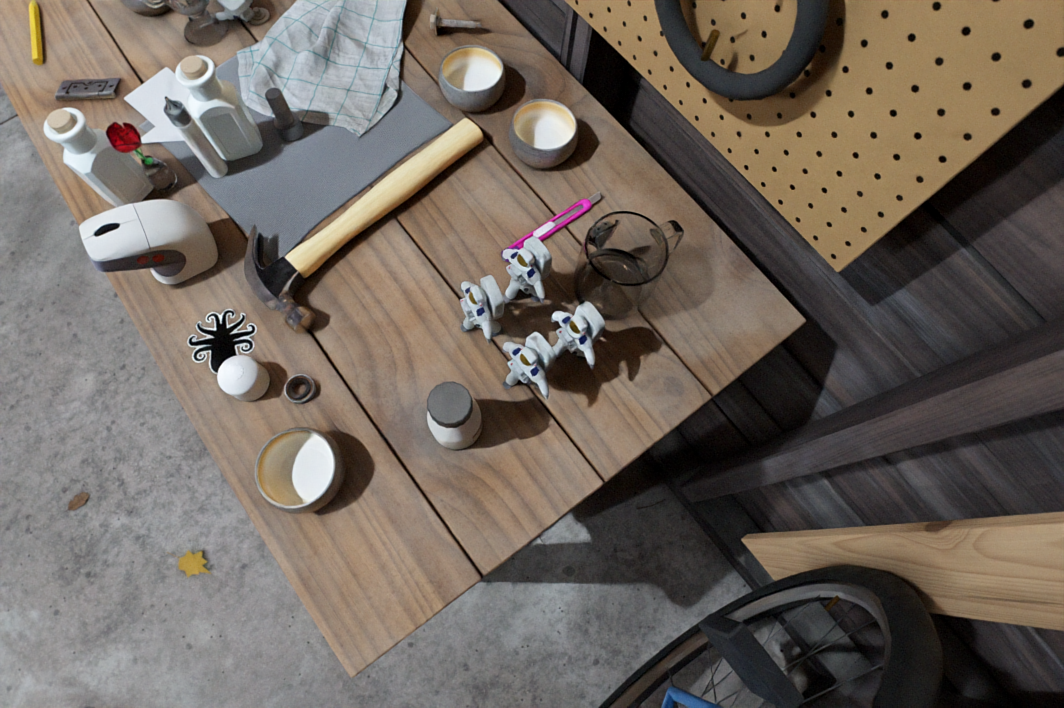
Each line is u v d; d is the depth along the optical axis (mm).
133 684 1280
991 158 483
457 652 1344
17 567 1340
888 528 753
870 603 737
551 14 876
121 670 1287
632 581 1414
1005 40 332
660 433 608
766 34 468
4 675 1266
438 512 573
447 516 570
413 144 699
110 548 1367
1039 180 461
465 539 565
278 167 680
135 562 1361
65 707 1256
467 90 679
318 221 660
